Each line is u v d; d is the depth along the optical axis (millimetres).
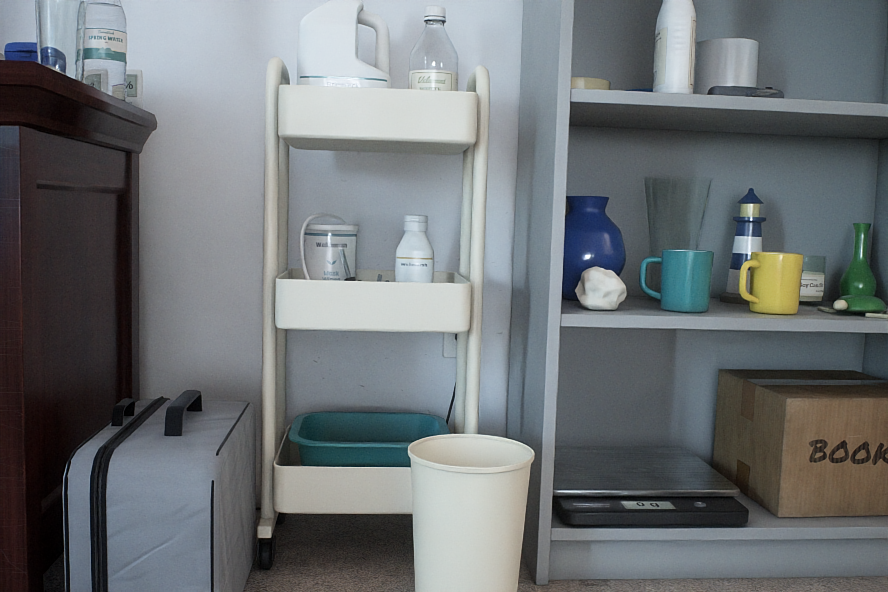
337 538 1511
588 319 1311
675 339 1664
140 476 1027
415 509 1192
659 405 1674
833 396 1415
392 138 1278
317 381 1651
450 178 1633
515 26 1614
